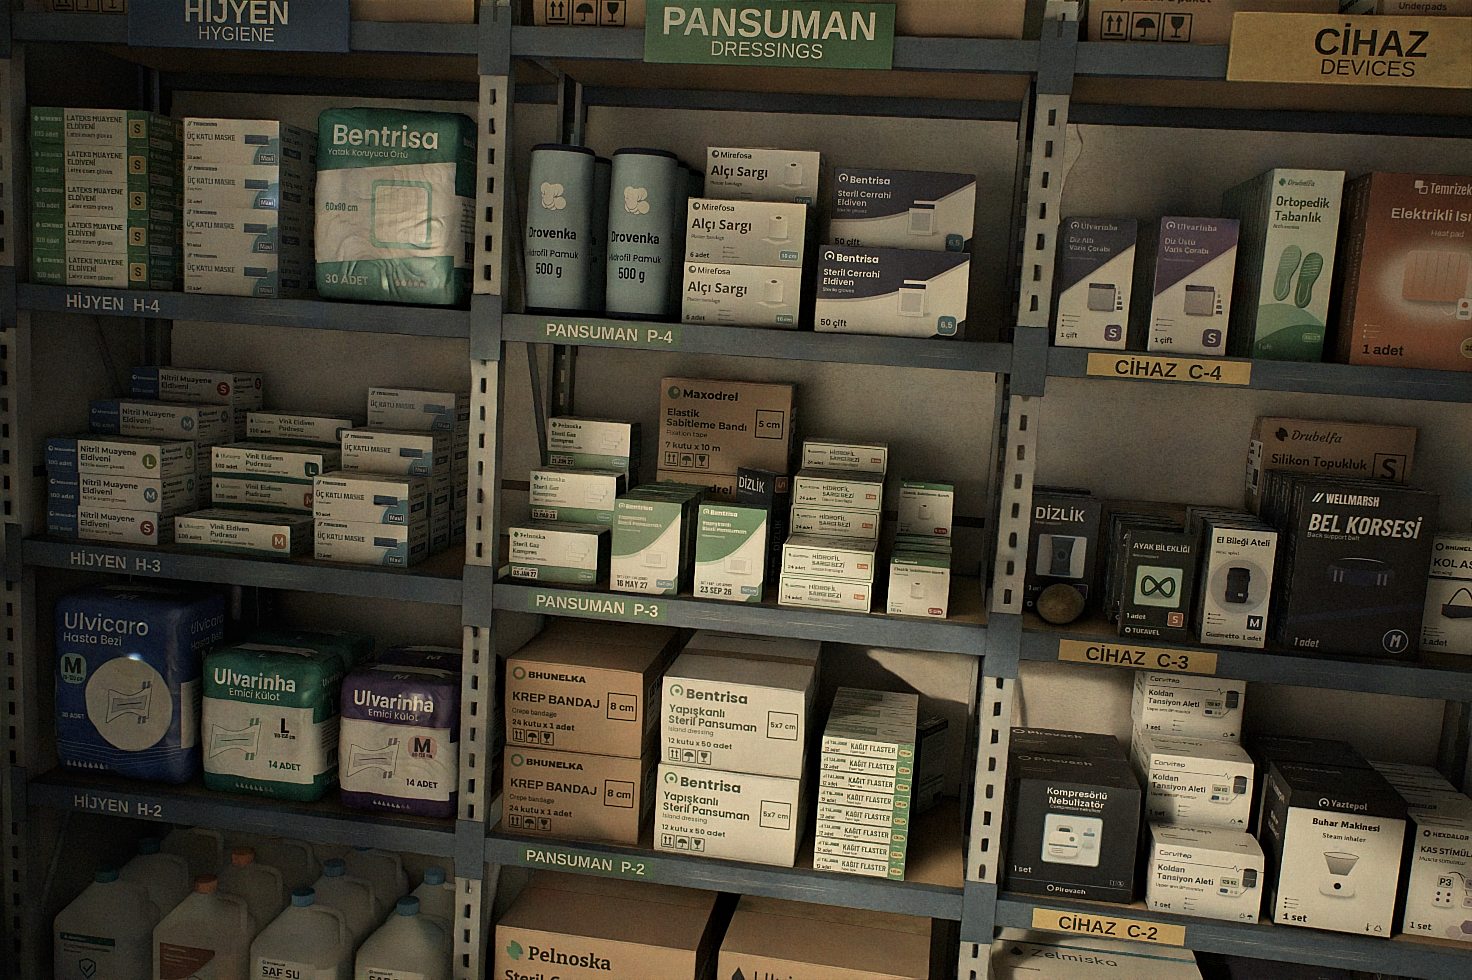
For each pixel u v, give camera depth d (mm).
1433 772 2480
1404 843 2246
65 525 2499
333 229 2340
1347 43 1983
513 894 2949
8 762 2523
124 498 2472
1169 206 2536
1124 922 2229
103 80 2700
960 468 2666
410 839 2415
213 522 2438
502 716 2895
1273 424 2412
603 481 2437
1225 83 2228
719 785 2341
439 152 2300
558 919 2488
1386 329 2076
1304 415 2550
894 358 2160
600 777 2387
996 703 2720
